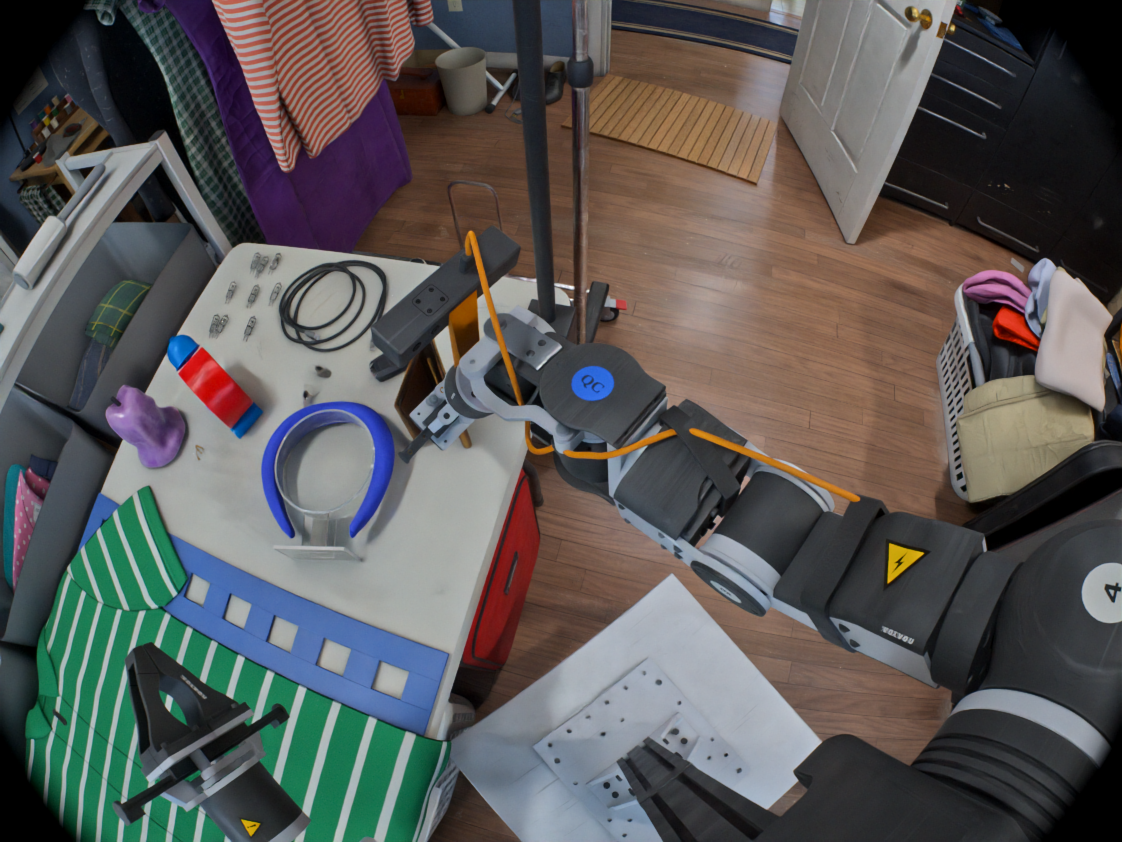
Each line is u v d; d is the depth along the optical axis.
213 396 0.605
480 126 2.093
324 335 0.748
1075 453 0.802
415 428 0.637
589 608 1.296
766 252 1.758
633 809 0.693
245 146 0.755
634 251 1.759
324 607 0.582
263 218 0.879
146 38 0.531
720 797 0.320
